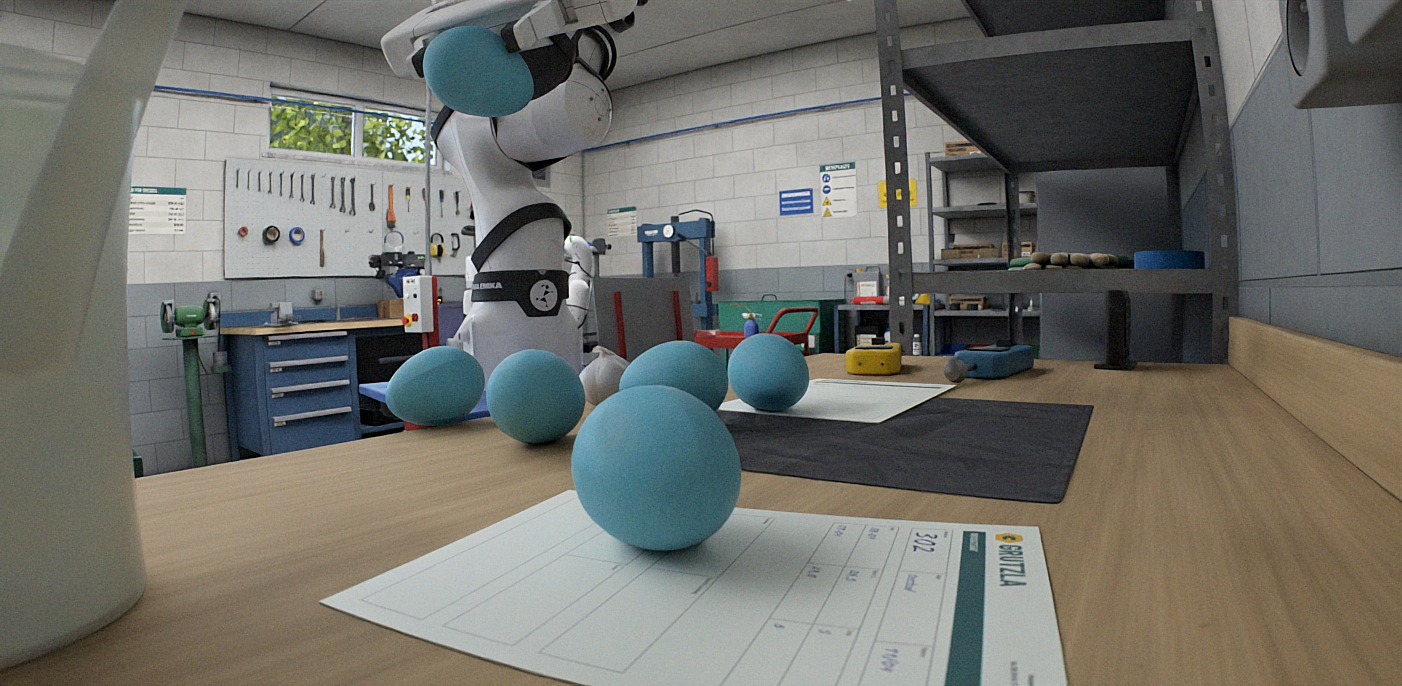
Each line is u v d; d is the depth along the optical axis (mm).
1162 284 799
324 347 3978
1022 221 4506
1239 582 175
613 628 186
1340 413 296
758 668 162
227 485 324
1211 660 137
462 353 513
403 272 4740
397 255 4645
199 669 146
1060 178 1873
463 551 245
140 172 3507
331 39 4545
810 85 5358
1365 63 209
